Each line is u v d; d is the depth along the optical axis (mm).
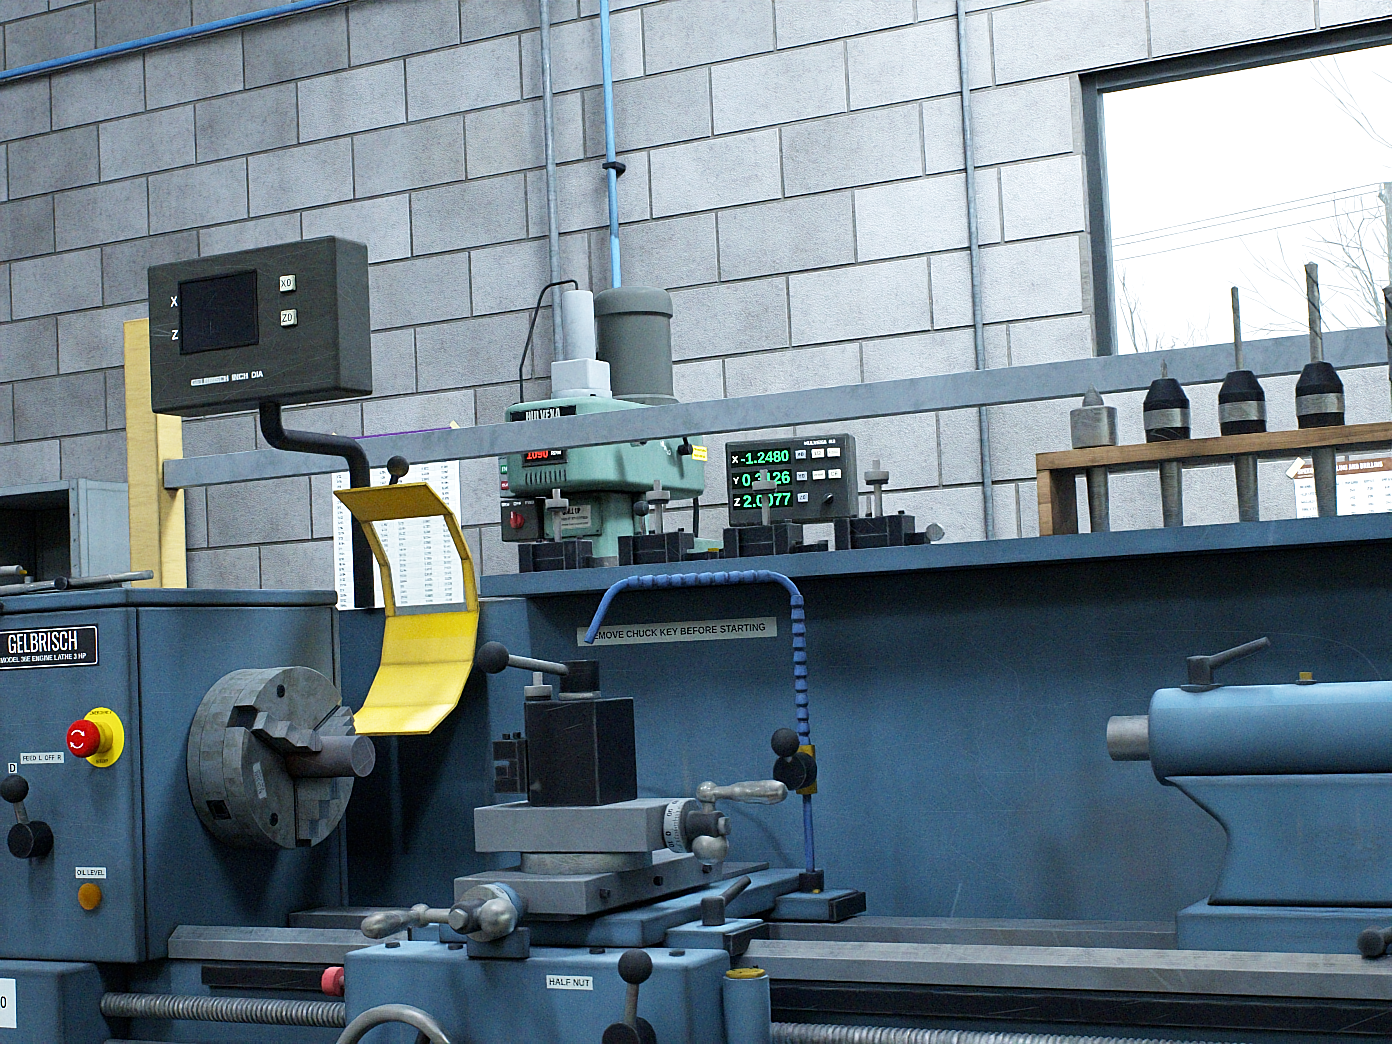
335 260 2329
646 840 1834
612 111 5723
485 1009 1805
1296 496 4863
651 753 2362
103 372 6629
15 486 6151
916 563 2115
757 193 5556
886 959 1779
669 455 4716
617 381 4805
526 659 1884
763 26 5567
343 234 6199
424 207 6064
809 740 2096
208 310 2407
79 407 6670
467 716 2481
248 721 2184
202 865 2207
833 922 2037
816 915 2037
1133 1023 1669
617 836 1847
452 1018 1821
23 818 2152
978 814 2177
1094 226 5148
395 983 1851
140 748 2138
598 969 1754
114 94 6649
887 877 2222
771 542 2263
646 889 1908
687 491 4792
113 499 6161
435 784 2499
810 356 5465
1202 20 5011
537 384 5860
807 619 2277
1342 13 4856
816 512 4441
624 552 2338
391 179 6125
